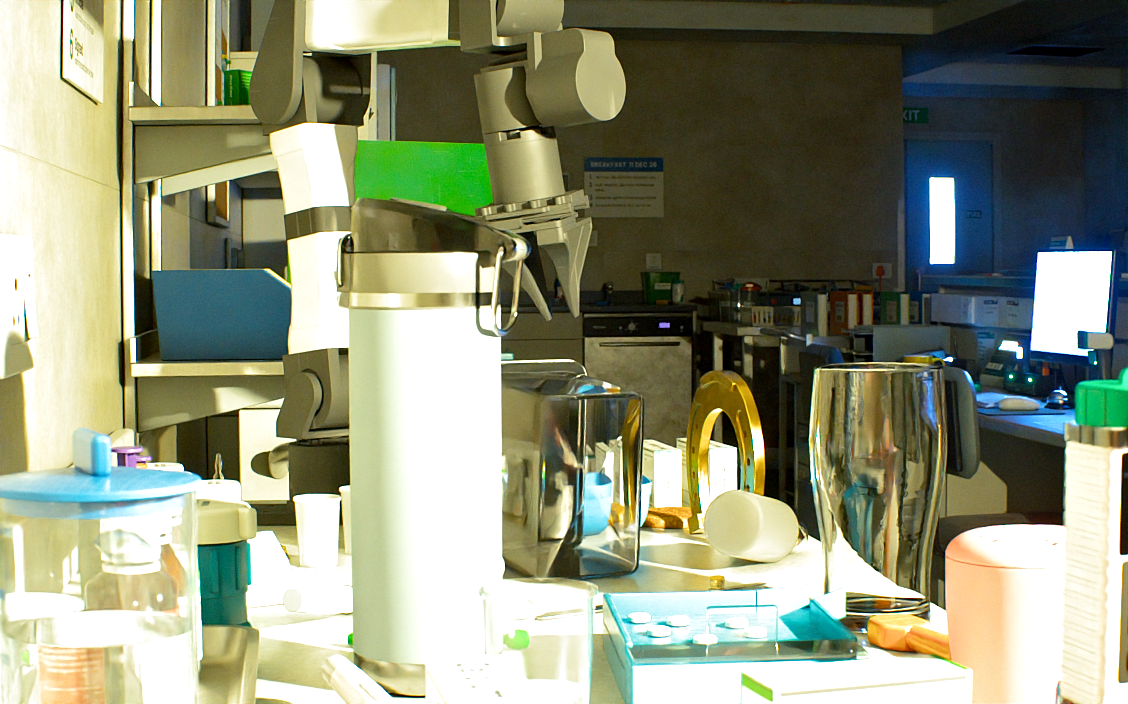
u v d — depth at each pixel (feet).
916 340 20.844
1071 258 16.364
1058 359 16.503
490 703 2.108
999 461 16.557
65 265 4.730
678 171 34.967
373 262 3.092
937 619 3.762
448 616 3.099
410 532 3.085
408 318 3.069
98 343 5.427
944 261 53.173
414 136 34.322
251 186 14.569
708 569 4.448
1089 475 2.033
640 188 34.868
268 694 3.142
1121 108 44.275
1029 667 2.755
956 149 46.246
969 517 15.539
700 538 4.957
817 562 4.528
